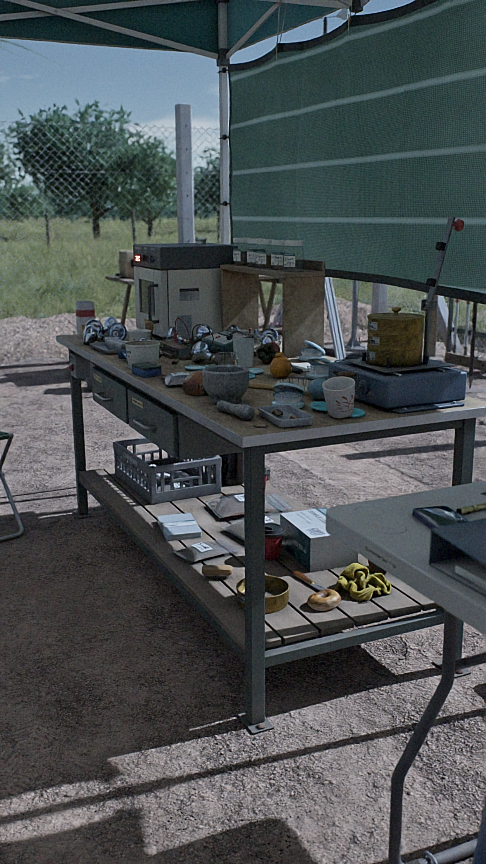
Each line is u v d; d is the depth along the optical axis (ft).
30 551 11.260
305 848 6.001
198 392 8.034
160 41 12.219
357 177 9.607
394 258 9.208
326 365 8.904
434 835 6.130
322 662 8.453
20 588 10.161
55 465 15.058
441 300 25.852
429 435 16.891
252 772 6.816
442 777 6.735
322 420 7.083
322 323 10.166
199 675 8.233
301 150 10.628
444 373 7.517
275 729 7.373
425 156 8.504
